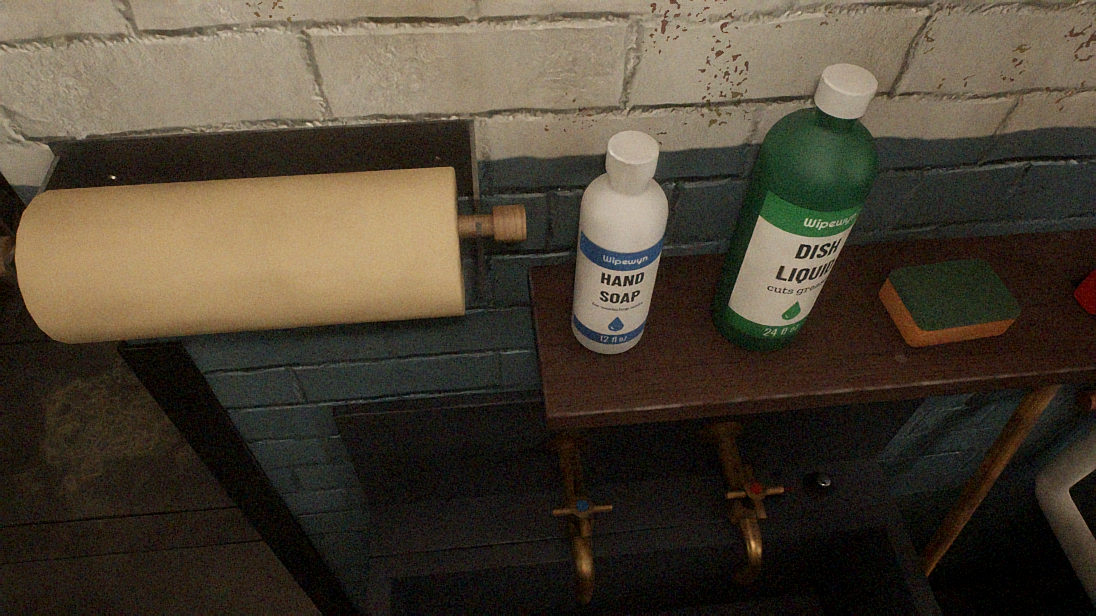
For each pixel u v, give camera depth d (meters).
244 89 0.487
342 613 1.381
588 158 0.569
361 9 0.453
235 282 0.446
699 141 0.568
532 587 1.031
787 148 0.466
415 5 0.455
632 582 1.066
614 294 0.533
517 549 0.963
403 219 0.452
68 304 0.440
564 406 0.568
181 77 0.475
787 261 0.513
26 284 0.432
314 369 0.751
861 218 0.661
